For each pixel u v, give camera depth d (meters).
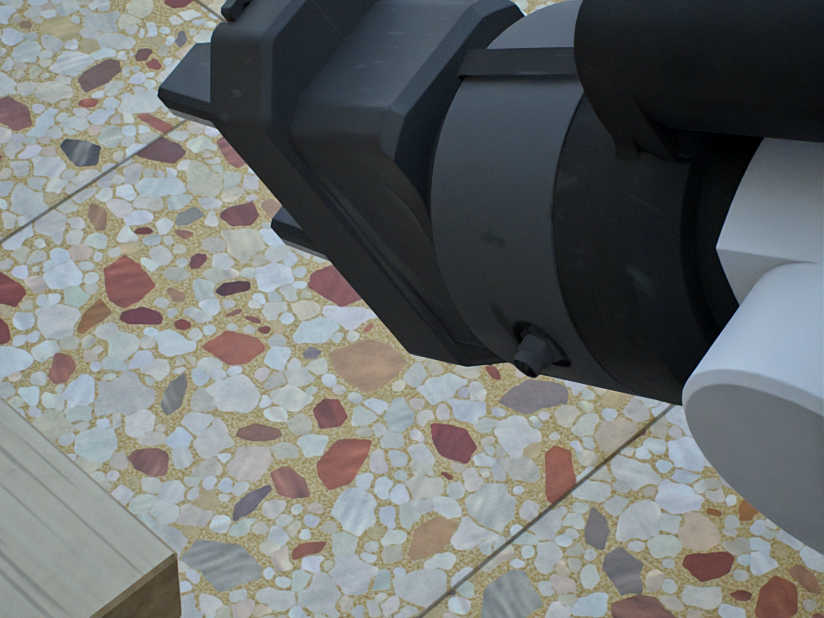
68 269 1.813
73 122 1.910
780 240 0.461
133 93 1.933
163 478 1.691
